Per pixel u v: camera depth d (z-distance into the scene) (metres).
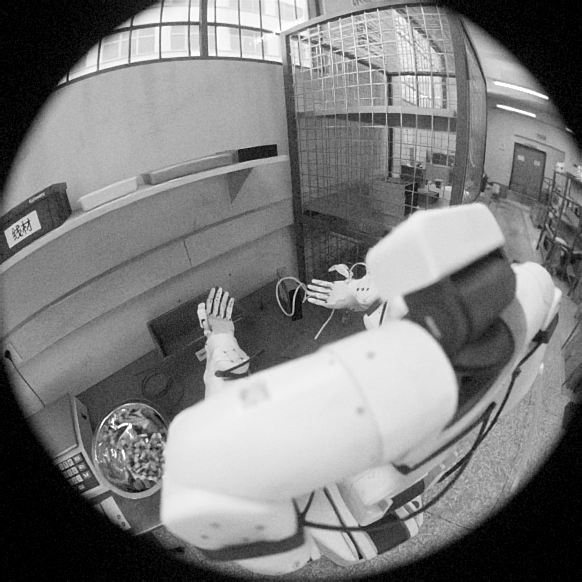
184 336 0.855
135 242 0.689
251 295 1.068
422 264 0.136
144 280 0.717
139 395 0.620
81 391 0.630
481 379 0.176
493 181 5.808
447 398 0.121
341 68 0.997
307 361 0.151
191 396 0.638
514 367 0.183
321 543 0.456
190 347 0.663
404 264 0.151
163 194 0.704
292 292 0.841
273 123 0.893
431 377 0.124
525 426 0.853
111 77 0.388
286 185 1.082
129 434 0.470
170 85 0.543
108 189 0.418
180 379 0.681
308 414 0.113
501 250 0.166
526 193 6.847
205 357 0.728
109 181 0.550
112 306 0.650
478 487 0.672
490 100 4.461
